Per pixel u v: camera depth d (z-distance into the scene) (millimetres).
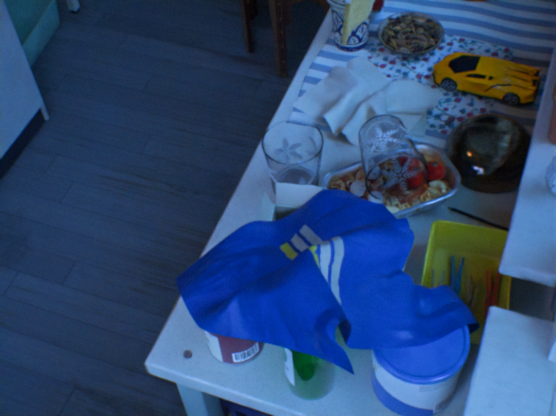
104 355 2066
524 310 1049
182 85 2689
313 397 980
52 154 2527
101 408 1975
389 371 892
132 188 2417
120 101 2659
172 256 2249
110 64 2780
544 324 898
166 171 2451
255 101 2618
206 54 2780
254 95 2636
